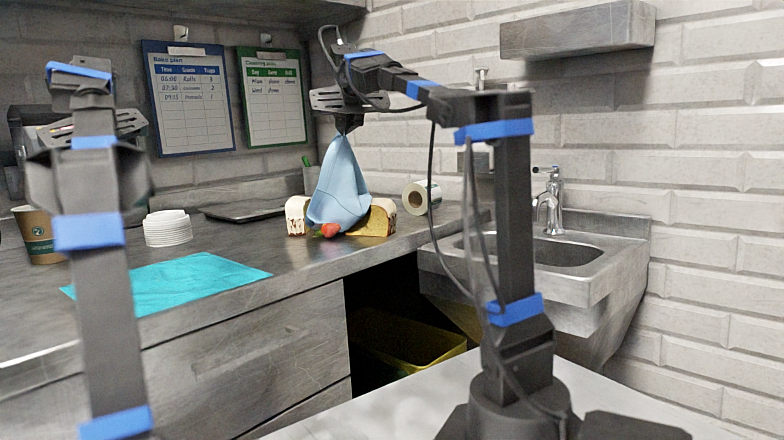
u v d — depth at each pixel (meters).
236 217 1.183
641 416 0.678
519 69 1.100
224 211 1.267
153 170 1.291
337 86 0.914
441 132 1.285
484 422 0.579
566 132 1.054
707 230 0.909
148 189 0.458
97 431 0.368
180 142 1.312
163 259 0.926
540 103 1.082
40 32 1.086
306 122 1.627
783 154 0.810
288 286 0.802
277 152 1.560
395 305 1.509
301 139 1.592
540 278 0.826
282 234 1.073
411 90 0.671
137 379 0.393
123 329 0.399
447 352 1.247
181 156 1.340
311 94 0.894
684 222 0.929
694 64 0.873
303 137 1.596
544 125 1.085
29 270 0.902
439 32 1.230
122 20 1.200
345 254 0.891
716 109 0.862
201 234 1.117
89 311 0.394
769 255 0.847
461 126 0.552
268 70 1.478
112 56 1.193
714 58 0.849
